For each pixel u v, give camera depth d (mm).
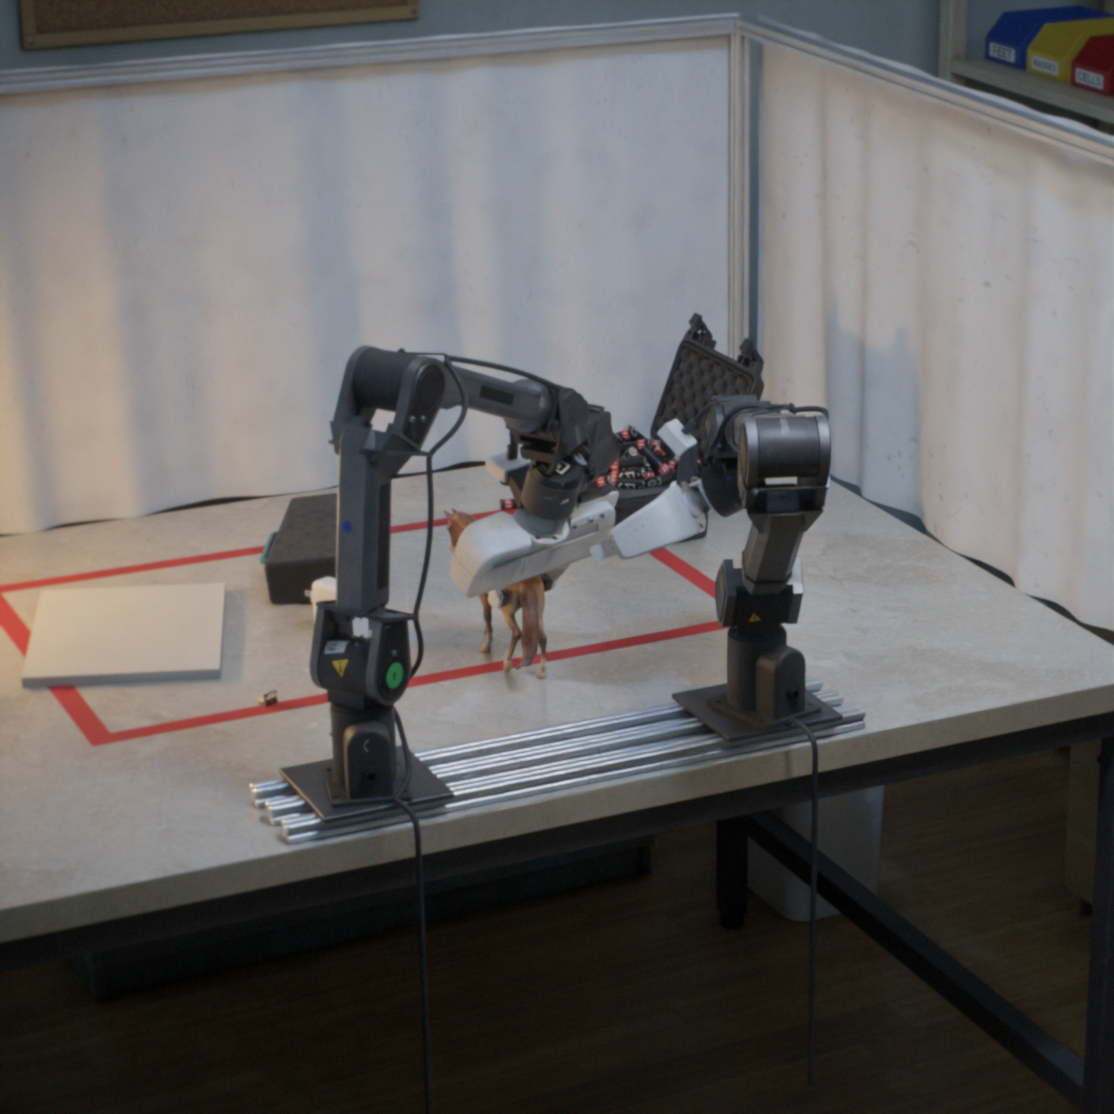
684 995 4289
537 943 4433
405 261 3935
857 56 3767
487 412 3086
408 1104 3995
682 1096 4024
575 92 3971
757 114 4860
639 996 4284
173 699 3297
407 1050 4130
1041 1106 4011
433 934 4456
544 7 4611
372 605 2950
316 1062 4096
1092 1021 3578
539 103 3961
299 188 3824
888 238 3822
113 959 4215
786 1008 4256
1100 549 3507
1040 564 3615
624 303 4104
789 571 3086
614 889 4604
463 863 3056
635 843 4598
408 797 2989
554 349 4097
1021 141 3504
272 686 3336
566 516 3243
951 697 3331
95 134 3676
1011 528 3673
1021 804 4915
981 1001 3823
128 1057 4102
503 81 3918
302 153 3812
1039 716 3341
